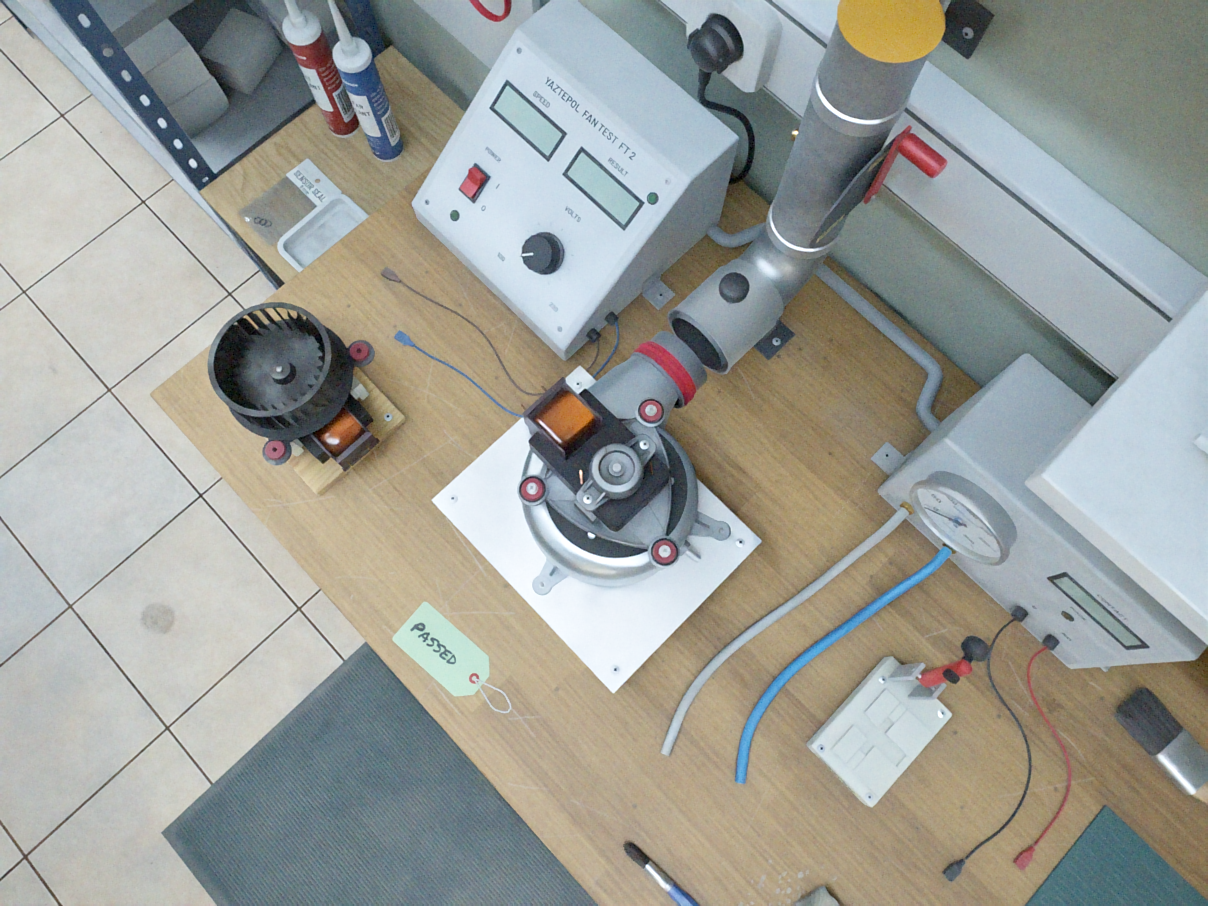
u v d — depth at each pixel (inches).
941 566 33.13
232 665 64.80
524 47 32.69
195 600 66.13
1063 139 24.38
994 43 23.87
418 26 53.69
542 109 32.80
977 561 29.13
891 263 34.41
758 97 33.35
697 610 32.65
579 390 31.97
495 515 30.65
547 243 32.84
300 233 52.33
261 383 31.39
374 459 34.27
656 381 29.53
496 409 34.86
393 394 35.03
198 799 62.16
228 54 55.08
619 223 32.18
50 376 71.18
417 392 35.05
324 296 36.23
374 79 47.85
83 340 72.08
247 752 63.05
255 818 61.75
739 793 30.86
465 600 32.73
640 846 30.37
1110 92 22.32
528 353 35.53
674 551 27.42
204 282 73.58
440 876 60.73
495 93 33.50
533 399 34.98
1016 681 31.95
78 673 64.61
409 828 61.59
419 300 36.19
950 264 31.78
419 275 36.51
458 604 32.69
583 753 31.22
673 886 29.69
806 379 35.24
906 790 30.90
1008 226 25.94
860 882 30.06
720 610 32.65
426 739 63.20
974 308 32.51
